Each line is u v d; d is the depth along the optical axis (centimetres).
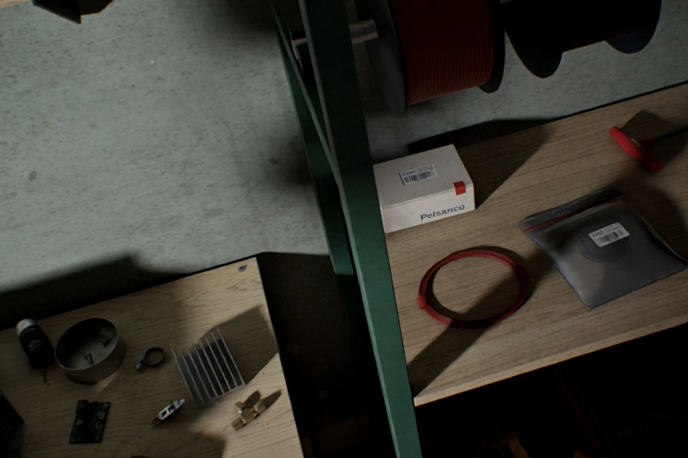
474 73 82.0
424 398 95.4
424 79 80.5
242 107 112.3
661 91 127.3
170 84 107.2
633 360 165.1
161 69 105.5
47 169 111.1
